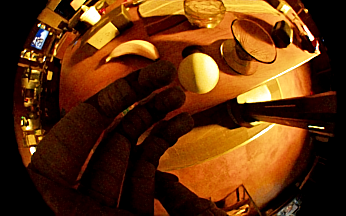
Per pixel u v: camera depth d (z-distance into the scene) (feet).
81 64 0.987
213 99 0.710
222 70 0.705
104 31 0.708
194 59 0.488
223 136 3.478
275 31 0.478
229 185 3.260
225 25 0.706
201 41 0.737
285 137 2.844
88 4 4.134
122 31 0.860
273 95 3.130
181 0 0.783
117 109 0.168
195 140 3.635
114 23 0.691
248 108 2.357
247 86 0.669
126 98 0.171
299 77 2.649
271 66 0.623
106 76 0.869
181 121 0.250
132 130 0.206
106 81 0.865
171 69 0.179
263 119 1.940
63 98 1.072
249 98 2.595
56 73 4.445
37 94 2.306
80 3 1.530
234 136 3.404
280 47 0.562
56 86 4.494
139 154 0.214
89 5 4.369
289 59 0.560
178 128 0.249
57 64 4.463
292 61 0.547
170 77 0.183
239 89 0.680
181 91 0.238
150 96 0.255
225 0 0.698
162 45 0.787
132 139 0.214
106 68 0.876
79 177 4.056
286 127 2.872
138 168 0.182
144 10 0.843
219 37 0.714
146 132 3.931
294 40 0.500
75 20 0.644
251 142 3.253
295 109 0.725
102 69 0.886
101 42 0.825
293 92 2.814
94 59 0.928
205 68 0.473
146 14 0.831
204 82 0.501
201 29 0.741
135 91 0.186
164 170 3.755
